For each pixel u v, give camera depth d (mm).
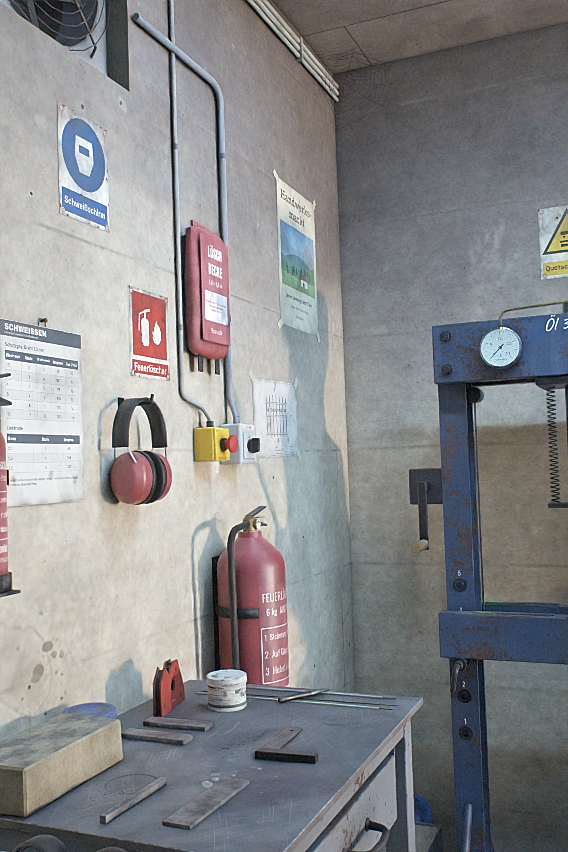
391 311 2807
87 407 1531
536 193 2632
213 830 1035
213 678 1542
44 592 1398
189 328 1851
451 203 2737
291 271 2468
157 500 1628
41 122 1449
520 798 2605
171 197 1847
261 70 2339
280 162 2434
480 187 2701
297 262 2515
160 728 1450
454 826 2683
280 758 1269
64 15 1742
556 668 2573
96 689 1515
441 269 2745
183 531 1826
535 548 2607
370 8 2490
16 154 1386
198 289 1858
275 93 2424
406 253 2792
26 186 1405
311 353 2589
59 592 1434
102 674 1534
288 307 2433
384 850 2542
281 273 2397
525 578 2616
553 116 2618
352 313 2861
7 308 1349
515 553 2630
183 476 1837
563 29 2612
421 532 2299
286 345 2409
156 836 1024
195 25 1990
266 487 2236
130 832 1038
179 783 1194
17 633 1334
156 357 1755
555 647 2158
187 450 1859
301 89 2620
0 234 1342
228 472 2036
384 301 2818
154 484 1572
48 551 1413
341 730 1406
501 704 2635
